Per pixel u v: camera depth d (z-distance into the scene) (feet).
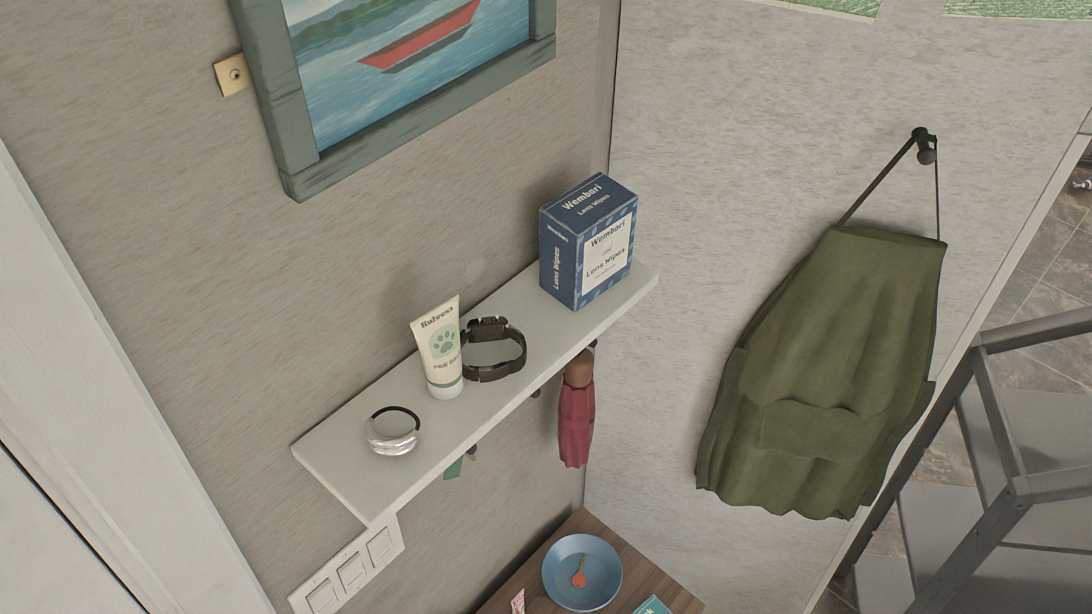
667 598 4.702
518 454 4.149
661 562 6.684
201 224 1.979
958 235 3.795
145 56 1.669
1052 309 9.958
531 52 2.483
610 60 3.326
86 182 1.708
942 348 4.331
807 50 3.300
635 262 3.271
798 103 3.477
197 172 1.898
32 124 1.568
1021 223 3.680
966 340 4.263
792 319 4.160
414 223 2.594
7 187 1.535
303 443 2.664
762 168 3.749
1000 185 3.564
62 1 1.500
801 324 4.134
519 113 2.722
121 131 1.710
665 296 4.470
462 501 3.921
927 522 6.301
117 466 2.104
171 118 1.781
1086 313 4.952
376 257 2.536
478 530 4.251
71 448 1.968
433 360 2.636
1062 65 3.137
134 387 1.999
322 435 2.686
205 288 2.087
